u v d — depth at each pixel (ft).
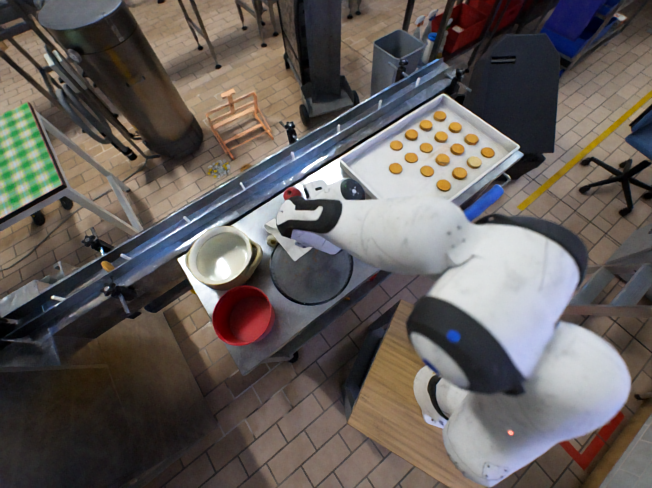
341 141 3.607
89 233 6.555
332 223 1.313
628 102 7.785
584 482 4.275
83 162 7.529
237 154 7.438
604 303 5.442
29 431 1.990
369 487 4.368
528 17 7.943
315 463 4.526
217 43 9.687
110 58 4.821
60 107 7.239
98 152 7.667
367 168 3.384
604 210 6.328
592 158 6.665
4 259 6.340
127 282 2.881
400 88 3.962
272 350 2.548
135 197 6.955
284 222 1.770
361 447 4.597
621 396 0.730
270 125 7.857
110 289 2.603
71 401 2.436
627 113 7.602
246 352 2.549
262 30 9.046
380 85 7.251
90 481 2.145
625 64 8.498
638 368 4.930
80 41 4.476
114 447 2.523
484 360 0.704
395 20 9.906
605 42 8.262
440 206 0.918
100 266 2.926
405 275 5.839
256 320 2.657
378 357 2.627
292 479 4.446
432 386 2.144
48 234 6.548
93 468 2.231
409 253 0.939
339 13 5.813
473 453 1.291
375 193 3.068
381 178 3.312
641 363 4.962
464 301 0.782
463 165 3.353
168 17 10.572
